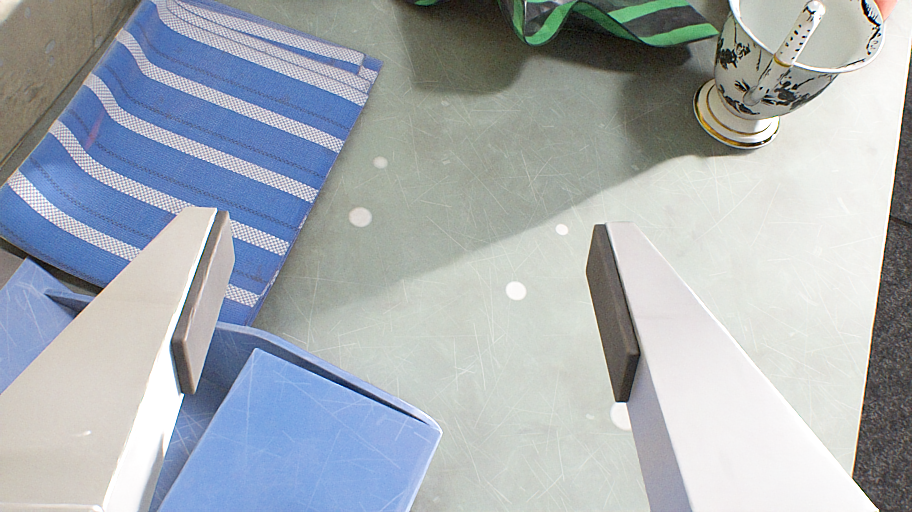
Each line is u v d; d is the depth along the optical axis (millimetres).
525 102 468
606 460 379
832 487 103
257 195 408
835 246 454
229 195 405
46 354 112
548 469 373
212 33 449
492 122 458
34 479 96
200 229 137
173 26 445
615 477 376
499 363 393
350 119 439
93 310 120
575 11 464
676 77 494
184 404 359
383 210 422
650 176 457
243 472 270
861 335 430
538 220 433
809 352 421
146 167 406
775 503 100
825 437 401
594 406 390
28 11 382
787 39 377
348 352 384
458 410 379
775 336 422
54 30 407
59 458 99
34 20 389
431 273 409
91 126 403
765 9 457
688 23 491
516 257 421
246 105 431
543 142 457
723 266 437
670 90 488
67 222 381
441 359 389
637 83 487
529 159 450
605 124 469
